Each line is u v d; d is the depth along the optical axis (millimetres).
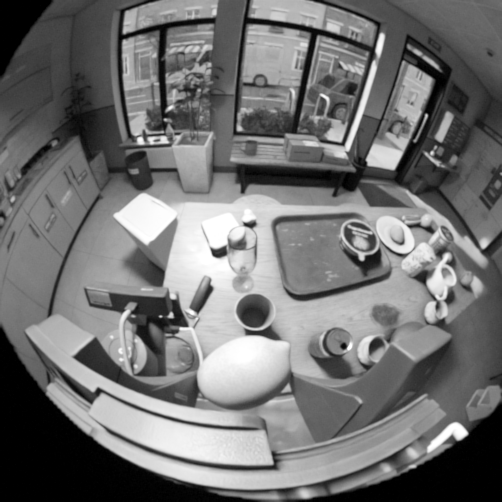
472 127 2022
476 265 1681
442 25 739
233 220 565
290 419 190
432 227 731
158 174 2161
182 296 393
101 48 866
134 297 152
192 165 1734
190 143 1708
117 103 1467
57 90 744
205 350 307
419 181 2583
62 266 895
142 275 1203
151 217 999
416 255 486
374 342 346
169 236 1048
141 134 1915
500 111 1367
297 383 78
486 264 1695
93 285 139
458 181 2498
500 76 659
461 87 1523
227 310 393
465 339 882
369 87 1739
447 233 557
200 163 1731
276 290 453
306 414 56
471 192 2188
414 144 2449
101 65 1019
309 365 312
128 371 80
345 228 575
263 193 2176
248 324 371
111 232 1398
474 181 2108
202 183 1920
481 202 1954
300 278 485
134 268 1224
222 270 471
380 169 2793
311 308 425
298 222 637
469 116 1869
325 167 1967
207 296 409
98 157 1595
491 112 1610
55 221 848
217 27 1153
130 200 1753
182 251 488
